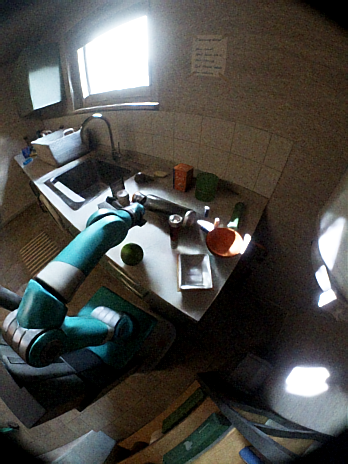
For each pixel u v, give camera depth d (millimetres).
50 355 144
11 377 98
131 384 769
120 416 550
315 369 341
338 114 245
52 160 968
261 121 463
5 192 1681
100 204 659
